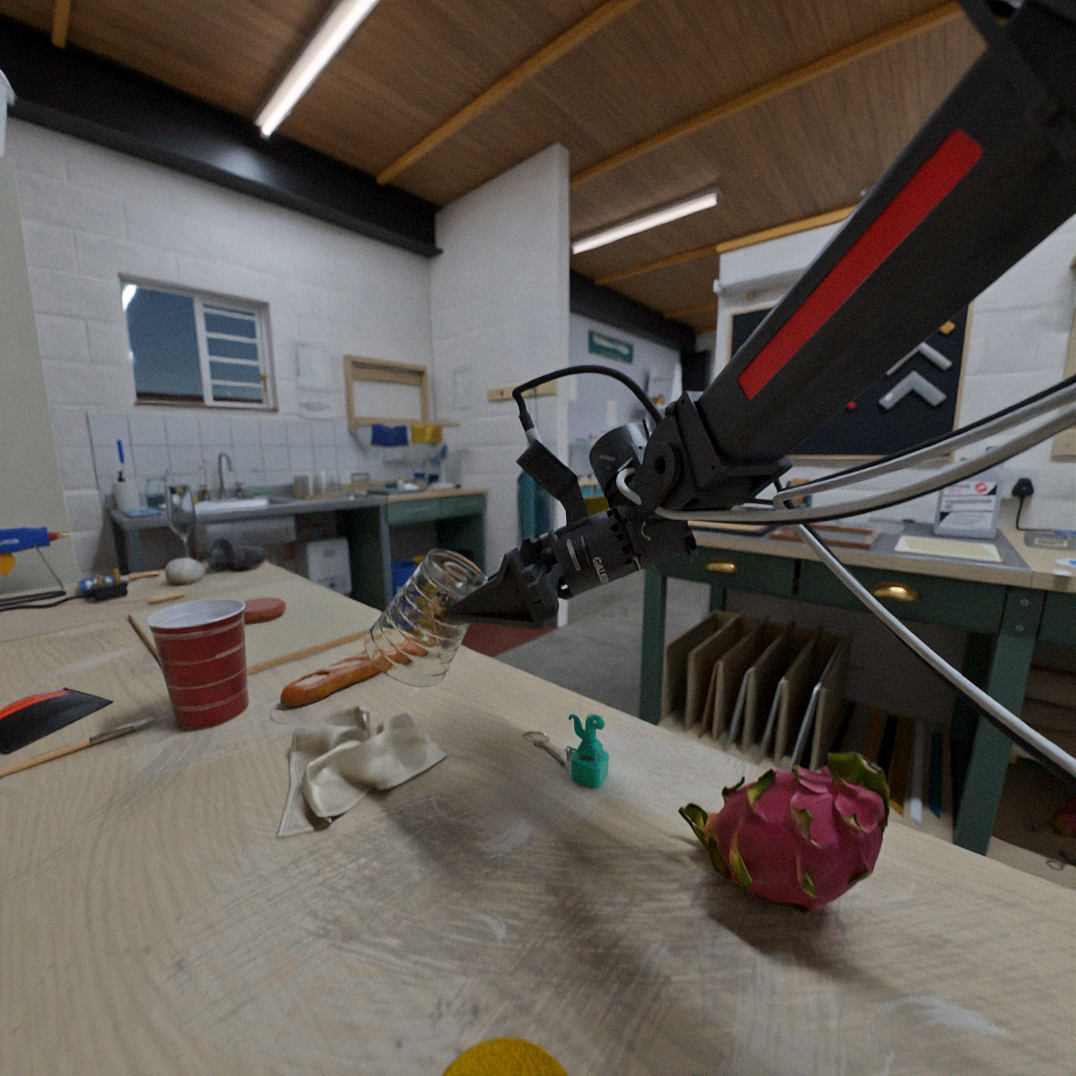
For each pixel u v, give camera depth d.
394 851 0.327
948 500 1.295
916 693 1.699
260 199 2.528
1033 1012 0.217
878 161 2.656
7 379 0.970
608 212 3.306
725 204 3.184
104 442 2.170
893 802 1.244
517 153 2.631
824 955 0.251
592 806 0.369
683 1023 0.222
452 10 1.732
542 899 0.290
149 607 0.857
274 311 2.674
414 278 3.333
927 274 0.168
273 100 2.122
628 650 2.692
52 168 1.919
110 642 0.697
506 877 0.306
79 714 0.490
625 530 0.365
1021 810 1.215
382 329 3.197
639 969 0.248
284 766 0.418
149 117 2.061
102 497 2.188
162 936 0.262
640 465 0.353
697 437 0.280
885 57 1.919
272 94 2.099
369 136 2.460
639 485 0.330
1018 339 1.392
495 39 1.868
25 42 1.731
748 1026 0.219
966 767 1.424
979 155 0.146
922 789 1.313
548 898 0.291
